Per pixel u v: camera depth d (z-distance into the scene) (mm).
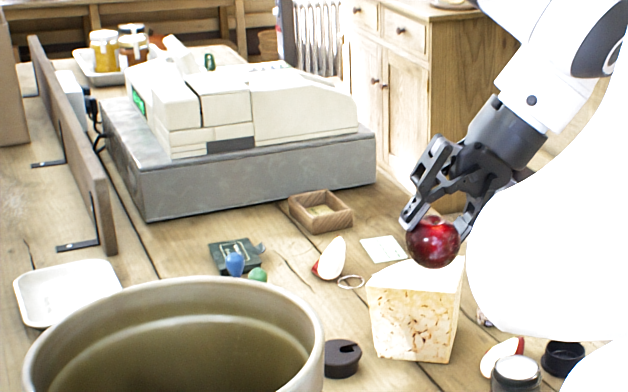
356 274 1323
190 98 1423
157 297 848
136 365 847
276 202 1566
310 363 724
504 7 799
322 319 1203
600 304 548
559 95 875
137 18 5803
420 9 3451
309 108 1524
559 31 777
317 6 5108
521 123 889
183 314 863
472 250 580
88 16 5546
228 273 1305
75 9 5130
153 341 853
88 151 1405
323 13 5193
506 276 551
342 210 1456
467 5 3450
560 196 537
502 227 557
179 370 870
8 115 1777
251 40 6185
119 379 835
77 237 1420
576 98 885
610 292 540
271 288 841
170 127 1424
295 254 1379
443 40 3449
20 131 1798
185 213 1481
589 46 773
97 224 1381
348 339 1158
